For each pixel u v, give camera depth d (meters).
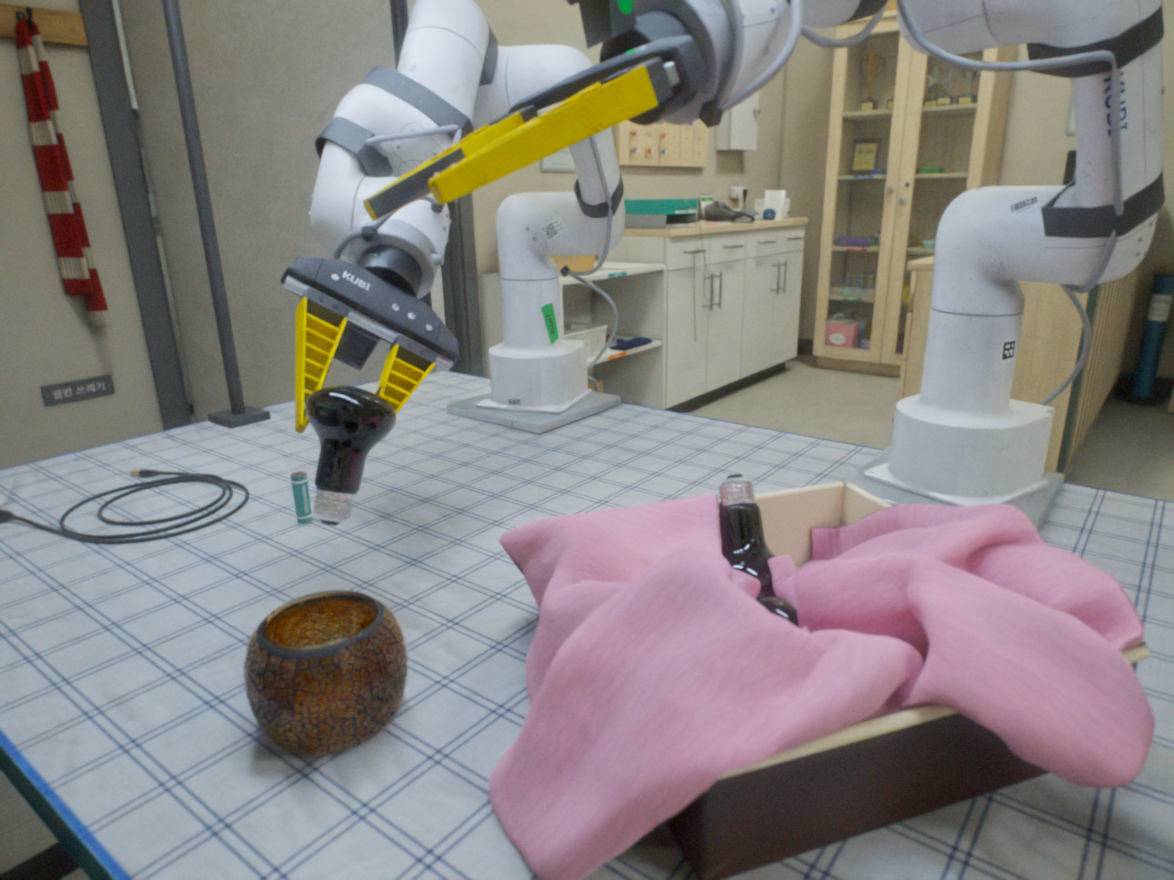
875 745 0.355
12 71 1.737
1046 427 0.740
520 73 0.813
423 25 0.741
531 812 0.367
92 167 1.895
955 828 0.377
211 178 1.814
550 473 0.862
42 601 0.603
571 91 0.433
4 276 1.796
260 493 0.816
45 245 1.849
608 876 0.354
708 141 4.074
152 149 1.950
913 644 0.407
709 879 0.347
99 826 0.386
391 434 1.010
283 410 1.130
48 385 1.905
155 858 0.366
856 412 3.688
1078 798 0.394
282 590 0.615
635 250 3.375
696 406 3.830
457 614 0.576
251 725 0.458
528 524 0.517
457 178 0.344
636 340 3.279
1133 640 0.391
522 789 0.377
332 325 0.628
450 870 0.358
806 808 0.353
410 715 0.465
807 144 4.625
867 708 0.337
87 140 1.877
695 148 3.932
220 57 1.664
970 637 0.354
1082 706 0.343
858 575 0.416
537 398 1.049
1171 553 0.653
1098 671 0.353
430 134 0.709
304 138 1.558
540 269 1.020
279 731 0.416
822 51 4.434
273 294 1.780
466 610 0.582
